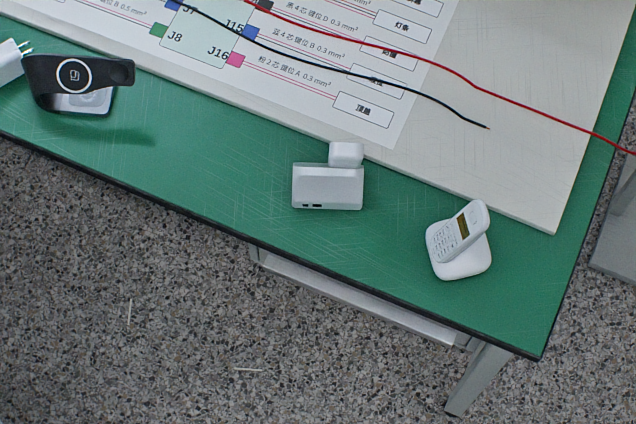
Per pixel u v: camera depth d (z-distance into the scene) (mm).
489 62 1724
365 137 1674
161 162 1671
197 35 1730
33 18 1739
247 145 1683
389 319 1820
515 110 1696
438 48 1730
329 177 1589
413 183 1667
